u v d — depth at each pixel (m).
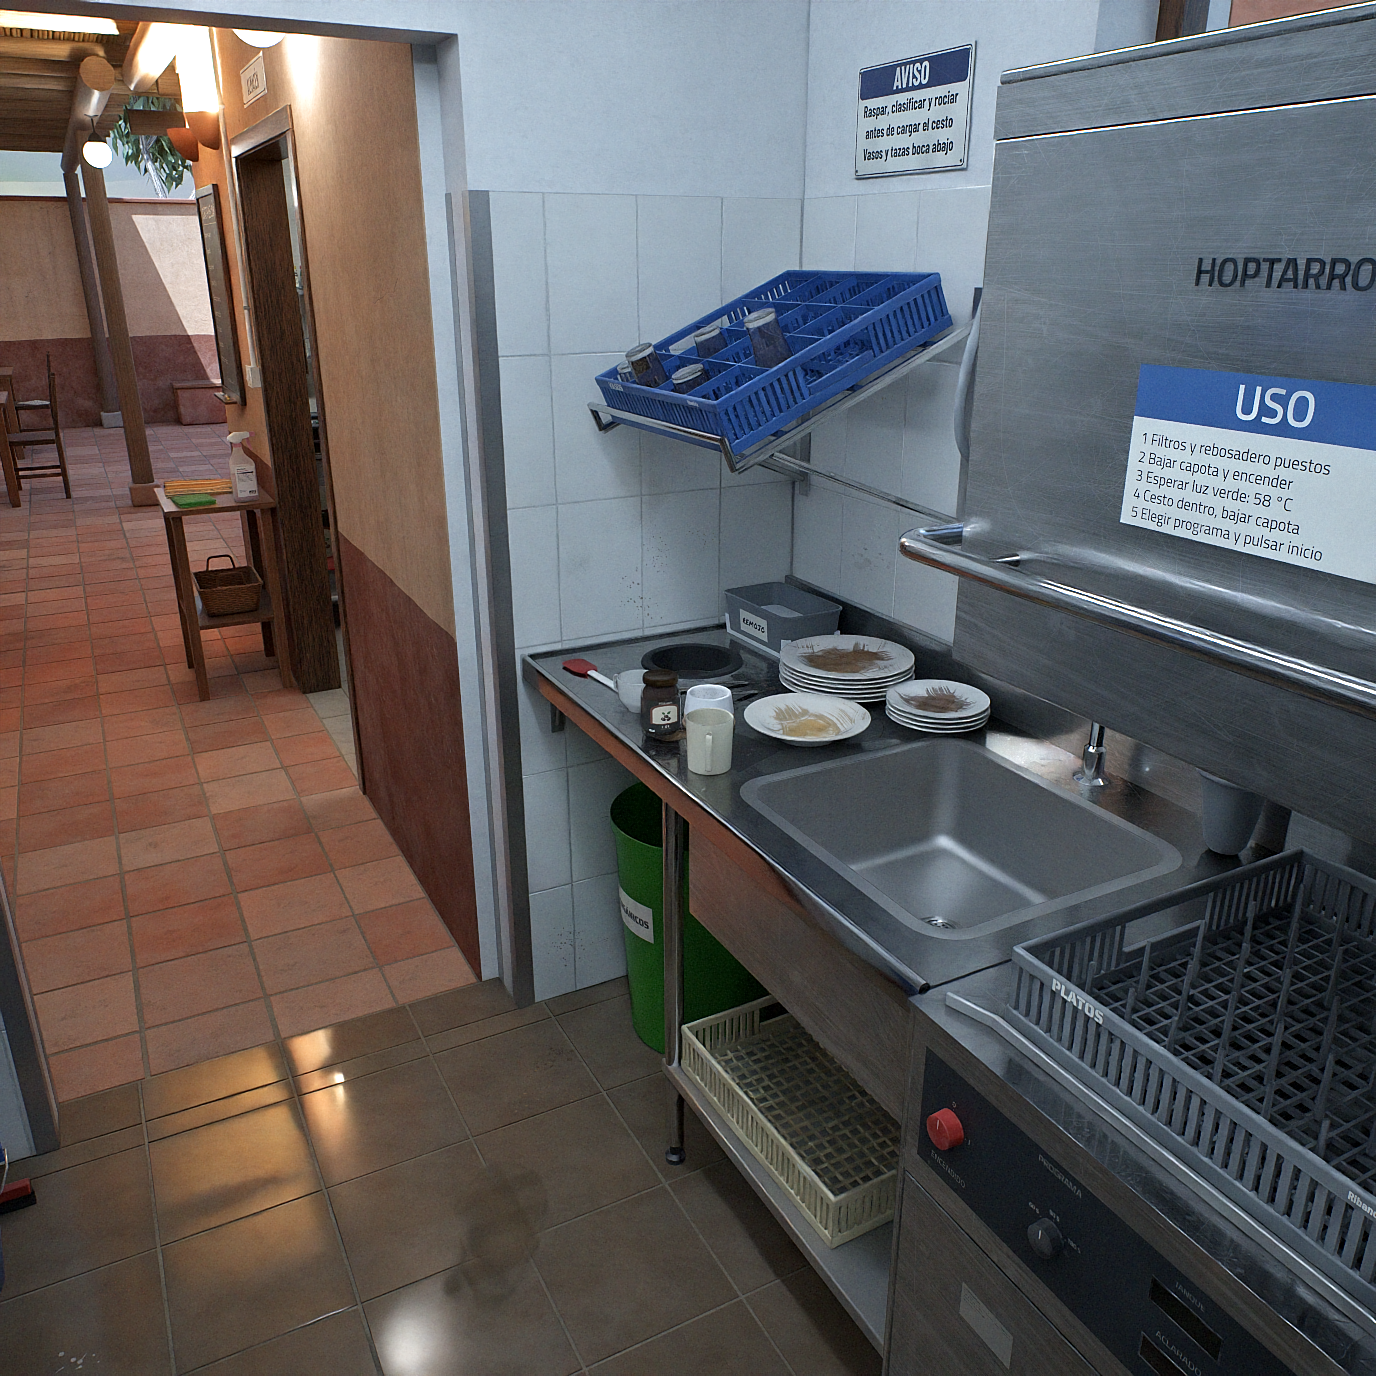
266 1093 2.519
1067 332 0.993
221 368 5.387
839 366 2.095
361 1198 2.237
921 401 2.257
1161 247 0.896
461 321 2.329
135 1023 2.748
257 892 3.318
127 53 5.332
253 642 5.465
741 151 2.398
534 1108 2.474
